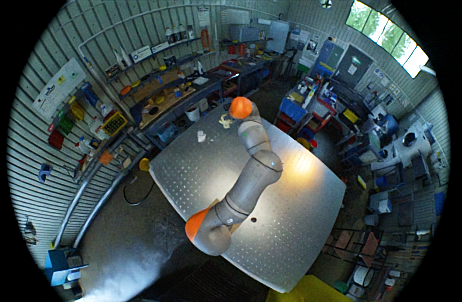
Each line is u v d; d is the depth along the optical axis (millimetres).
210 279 996
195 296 818
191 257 1152
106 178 1271
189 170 970
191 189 895
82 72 365
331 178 898
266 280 529
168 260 1095
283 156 1023
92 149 799
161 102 1195
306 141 1704
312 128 1910
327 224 697
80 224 836
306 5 1064
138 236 1213
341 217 1270
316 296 362
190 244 1248
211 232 390
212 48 1446
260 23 1543
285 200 839
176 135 1814
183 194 874
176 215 1435
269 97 2599
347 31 917
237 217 375
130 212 1384
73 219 682
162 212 1441
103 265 739
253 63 1832
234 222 383
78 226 787
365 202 1290
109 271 717
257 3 1035
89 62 361
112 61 580
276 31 2039
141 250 1107
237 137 1121
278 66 2618
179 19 743
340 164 1745
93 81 529
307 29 1712
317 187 869
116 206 1396
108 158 1066
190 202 846
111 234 1126
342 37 1172
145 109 1148
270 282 515
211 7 803
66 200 569
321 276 822
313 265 968
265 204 834
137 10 352
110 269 750
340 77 2115
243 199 372
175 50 1072
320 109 1757
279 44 2645
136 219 1343
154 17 540
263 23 1490
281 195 861
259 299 789
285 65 2947
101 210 1302
